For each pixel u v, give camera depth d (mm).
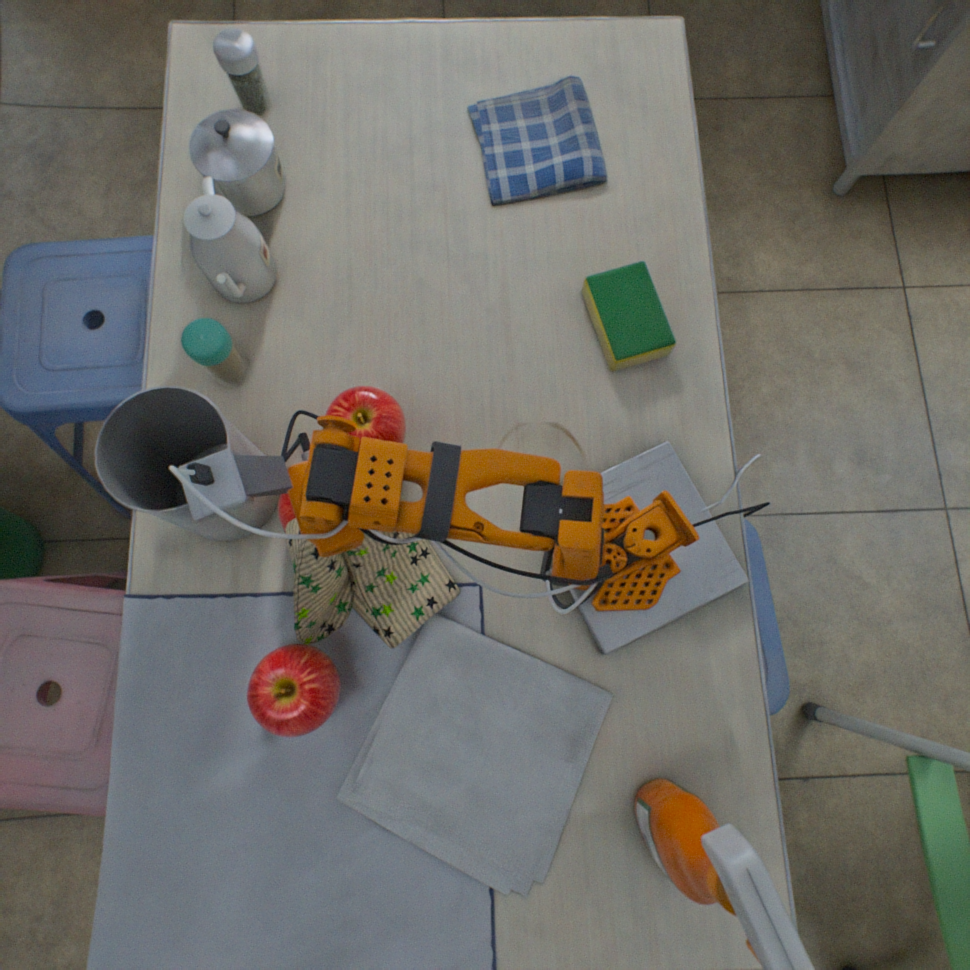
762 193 1623
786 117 1672
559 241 774
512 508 703
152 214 1574
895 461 1482
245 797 636
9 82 1639
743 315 1551
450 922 617
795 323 1550
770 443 1485
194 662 662
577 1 1735
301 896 619
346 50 824
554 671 660
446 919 617
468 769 642
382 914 617
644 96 819
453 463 436
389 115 805
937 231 1611
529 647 672
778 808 646
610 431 725
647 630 661
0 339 1020
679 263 771
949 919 1042
